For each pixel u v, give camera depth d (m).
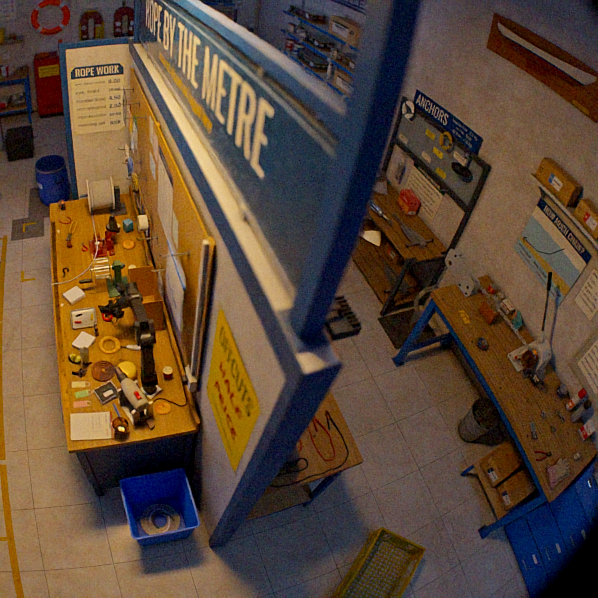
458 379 3.275
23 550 2.205
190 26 1.421
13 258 4.125
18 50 5.811
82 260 2.881
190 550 2.323
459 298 2.817
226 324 1.420
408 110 3.655
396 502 2.517
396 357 3.405
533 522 1.898
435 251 3.455
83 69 2.707
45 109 6.270
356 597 2.014
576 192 1.941
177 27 1.590
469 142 2.945
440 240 3.590
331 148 0.734
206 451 2.050
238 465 1.502
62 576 2.113
